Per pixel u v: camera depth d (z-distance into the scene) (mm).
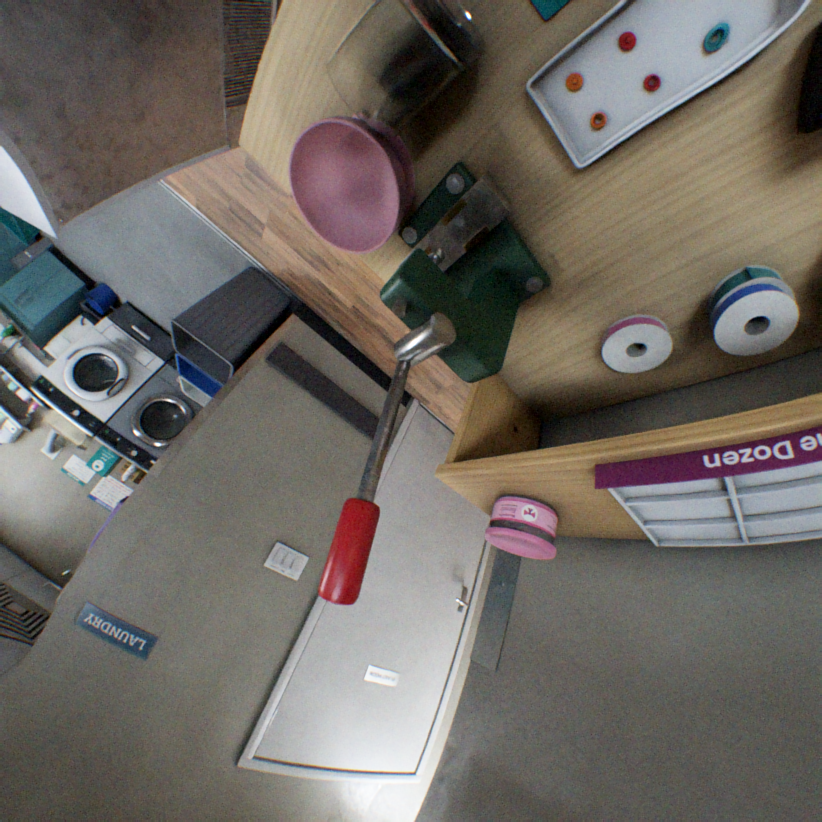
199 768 780
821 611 132
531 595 327
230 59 612
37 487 2161
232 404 1284
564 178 228
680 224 215
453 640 1677
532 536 259
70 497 2347
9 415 1976
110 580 855
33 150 348
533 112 199
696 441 152
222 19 501
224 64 612
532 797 184
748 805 111
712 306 247
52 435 2237
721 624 183
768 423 125
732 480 158
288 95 243
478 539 2017
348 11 175
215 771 809
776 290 188
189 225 1454
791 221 167
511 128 214
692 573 224
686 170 185
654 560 255
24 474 2100
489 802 201
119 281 2280
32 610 1442
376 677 1340
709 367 299
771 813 107
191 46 491
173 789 693
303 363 1530
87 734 619
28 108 319
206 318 1321
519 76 183
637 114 170
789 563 167
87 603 781
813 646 126
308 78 227
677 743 148
